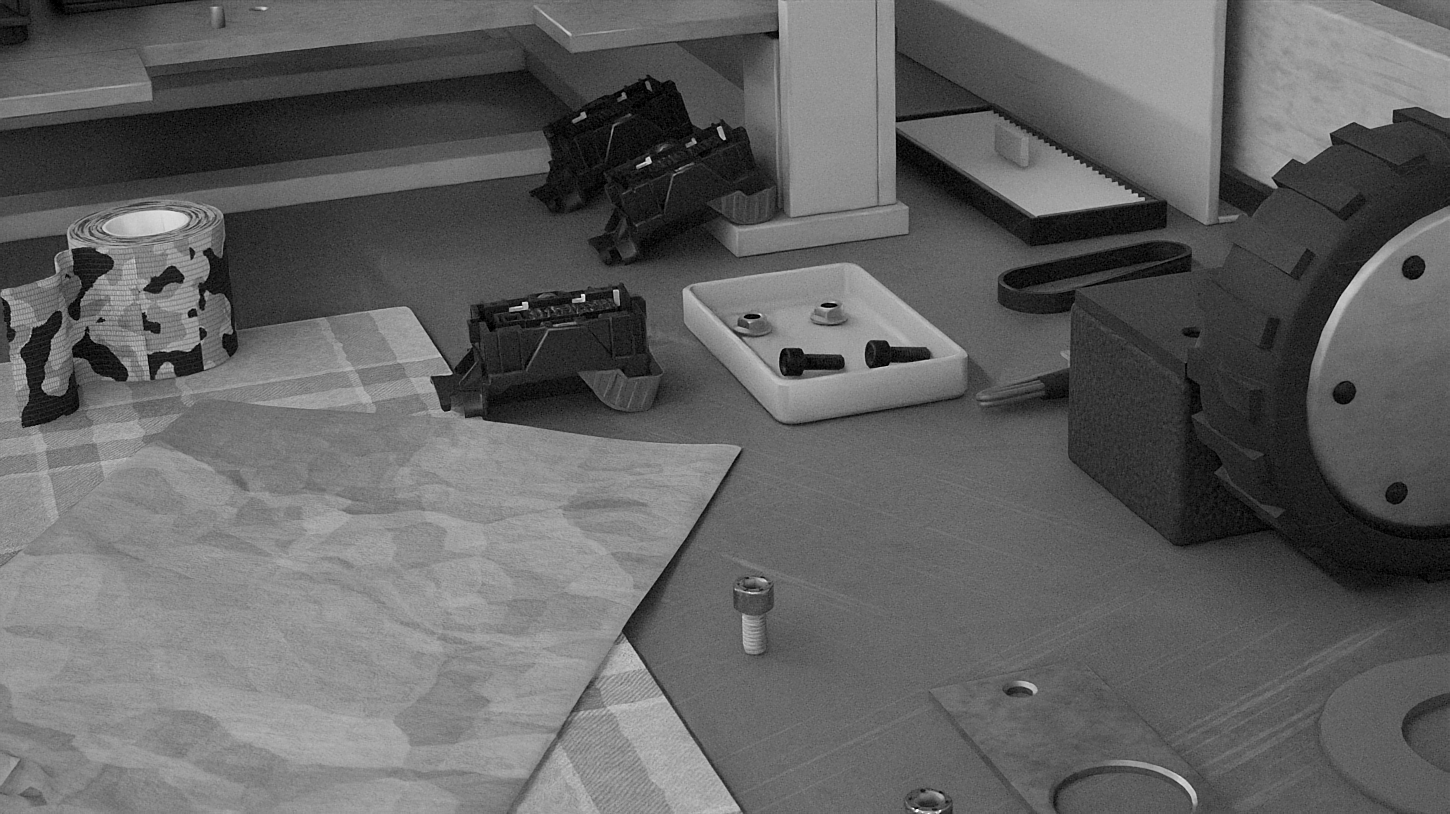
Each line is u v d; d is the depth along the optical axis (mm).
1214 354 663
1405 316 649
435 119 1191
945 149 1079
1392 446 662
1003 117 1124
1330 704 620
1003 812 583
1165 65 1008
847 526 737
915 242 988
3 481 781
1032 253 970
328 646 664
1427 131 652
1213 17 964
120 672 654
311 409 827
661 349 883
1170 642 660
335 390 846
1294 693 632
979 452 786
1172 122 1010
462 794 588
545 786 594
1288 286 640
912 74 1242
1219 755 604
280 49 962
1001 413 816
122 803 583
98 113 1211
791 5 951
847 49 966
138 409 835
